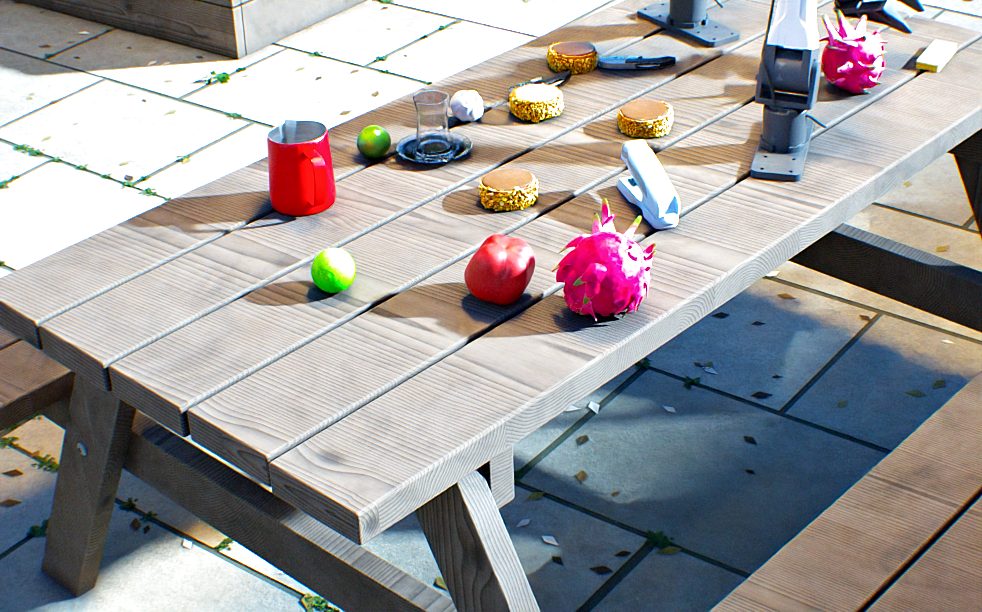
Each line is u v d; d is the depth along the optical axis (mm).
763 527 2749
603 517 2791
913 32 2695
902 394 3083
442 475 1688
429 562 2696
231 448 1735
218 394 1797
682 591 2612
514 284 1913
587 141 2343
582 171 2258
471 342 1877
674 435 2992
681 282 1983
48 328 1931
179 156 4112
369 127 2297
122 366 1852
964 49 2626
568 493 2850
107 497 2428
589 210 2155
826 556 1973
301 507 1671
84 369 1896
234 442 1725
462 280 2002
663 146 2327
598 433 3005
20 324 1975
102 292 2011
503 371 1821
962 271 2658
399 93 4419
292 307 1957
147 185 3975
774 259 2077
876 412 3034
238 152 4123
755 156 2262
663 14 2760
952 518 2034
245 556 2720
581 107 2450
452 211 2164
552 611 2581
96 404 2277
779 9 2221
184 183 3977
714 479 2871
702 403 3080
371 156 2297
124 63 4694
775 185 2205
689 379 3149
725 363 3198
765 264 2063
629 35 2705
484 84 2538
